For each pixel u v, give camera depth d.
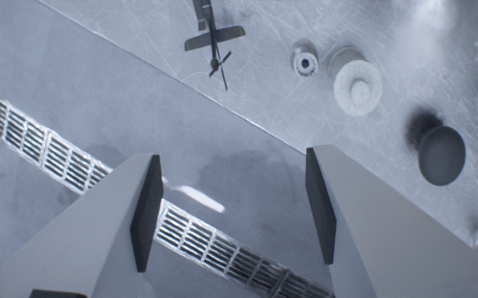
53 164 1.616
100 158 1.517
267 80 0.475
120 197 0.095
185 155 1.484
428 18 0.435
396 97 0.468
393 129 0.480
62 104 1.462
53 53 1.403
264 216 1.534
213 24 0.405
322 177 0.105
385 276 0.065
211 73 0.379
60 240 0.078
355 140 0.488
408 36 0.444
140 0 0.457
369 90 0.392
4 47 1.409
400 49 0.450
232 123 1.433
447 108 0.465
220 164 1.483
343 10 0.443
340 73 0.401
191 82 0.483
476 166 0.484
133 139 1.481
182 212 1.558
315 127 0.487
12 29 1.384
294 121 0.487
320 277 1.601
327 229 0.091
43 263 0.071
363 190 0.093
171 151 1.483
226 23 0.458
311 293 1.635
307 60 0.464
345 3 0.440
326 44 0.456
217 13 0.456
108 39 0.474
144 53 0.476
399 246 0.072
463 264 0.065
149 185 0.105
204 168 1.493
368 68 0.397
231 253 1.597
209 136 1.454
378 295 0.061
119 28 0.469
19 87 1.455
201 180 1.509
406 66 0.455
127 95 1.432
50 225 0.083
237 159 1.472
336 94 0.408
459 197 0.500
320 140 0.492
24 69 1.431
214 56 0.394
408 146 0.485
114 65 1.401
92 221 0.085
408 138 0.482
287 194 1.499
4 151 1.551
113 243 0.078
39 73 1.431
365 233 0.077
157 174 0.115
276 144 1.443
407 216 0.081
